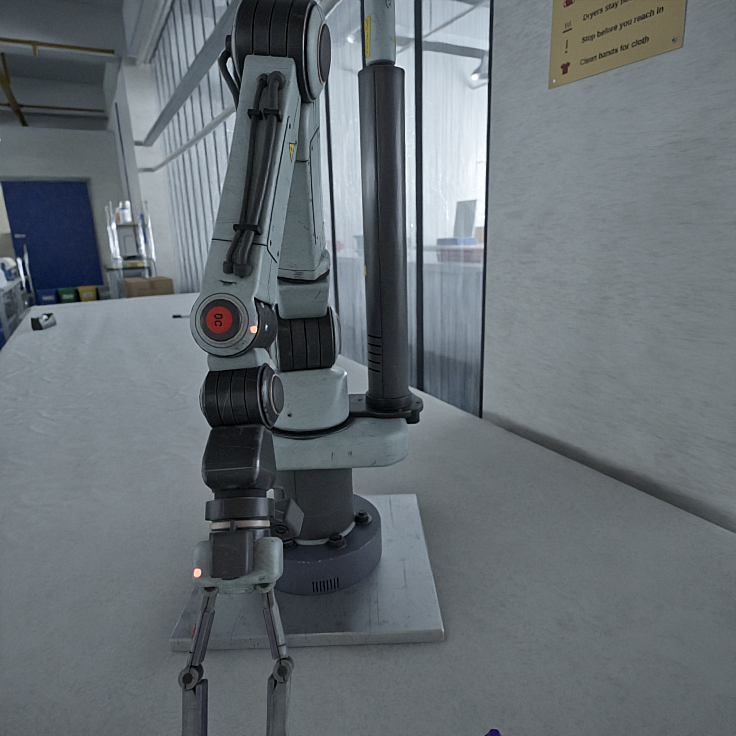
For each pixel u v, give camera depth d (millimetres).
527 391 1133
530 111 1010
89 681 512
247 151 367
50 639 569
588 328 967
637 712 461
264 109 360
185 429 1170
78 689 504
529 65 995
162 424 1204
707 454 807
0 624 595
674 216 797
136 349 2017
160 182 7251
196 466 980
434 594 593
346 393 612
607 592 613
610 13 834
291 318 566
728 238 735
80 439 1134
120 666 529
